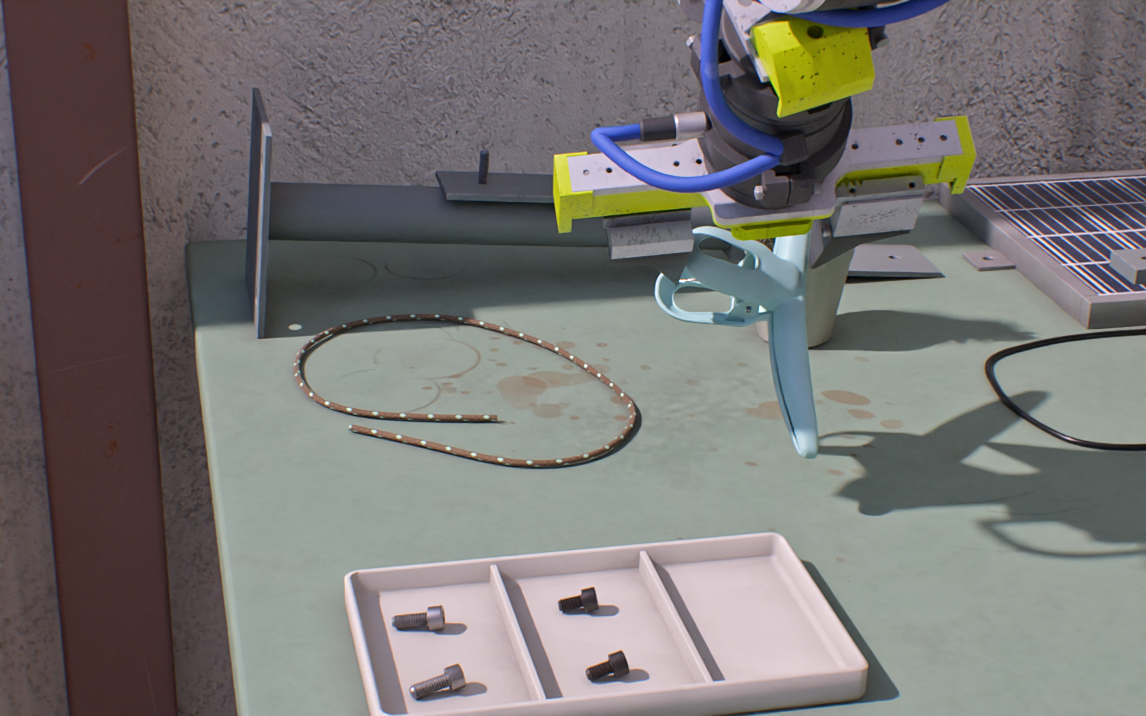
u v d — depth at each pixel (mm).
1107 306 1198
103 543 1290
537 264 1290
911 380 1128
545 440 1050
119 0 1165
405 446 1041
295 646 859
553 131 1351
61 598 1299
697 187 834
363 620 874
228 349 1155
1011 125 1422
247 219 1329
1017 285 1268
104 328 1236
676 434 1059
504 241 1219
